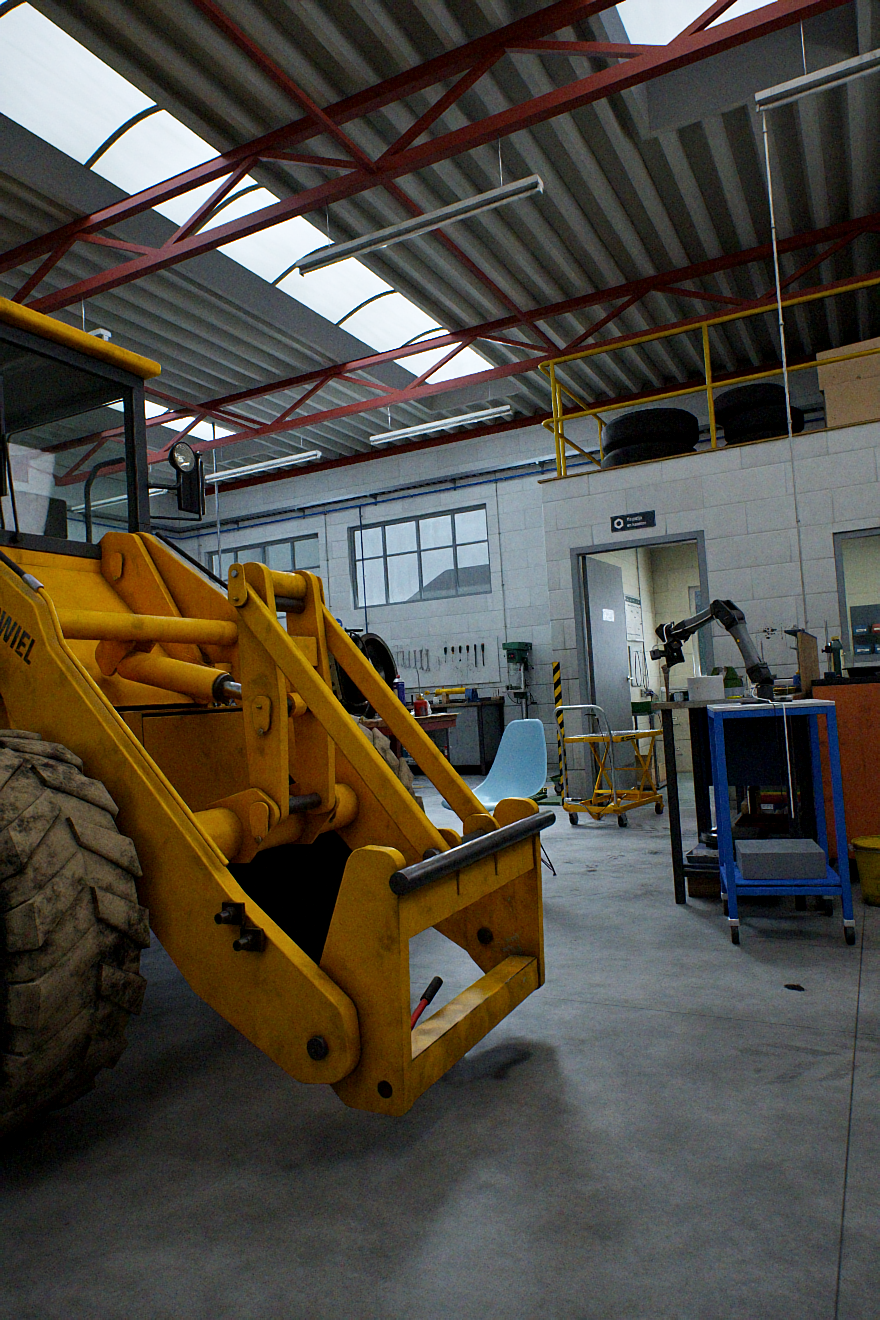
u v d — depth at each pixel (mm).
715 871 3725
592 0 4248
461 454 11351
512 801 2568
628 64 4157
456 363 10209
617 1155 1789
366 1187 1728
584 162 5689
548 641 10738
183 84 4901
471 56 4560
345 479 12203
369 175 4843
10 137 5394
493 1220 1594
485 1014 2187
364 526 12122
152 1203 1718
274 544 12868
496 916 2585
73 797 1985
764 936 3238
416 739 2439
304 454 8968
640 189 6038
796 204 6544
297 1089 2189
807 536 6230
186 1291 1451
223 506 13248
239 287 7307
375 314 8733
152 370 3632
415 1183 1732
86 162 5887
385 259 6984
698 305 7959
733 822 4753
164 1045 2534
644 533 6784
